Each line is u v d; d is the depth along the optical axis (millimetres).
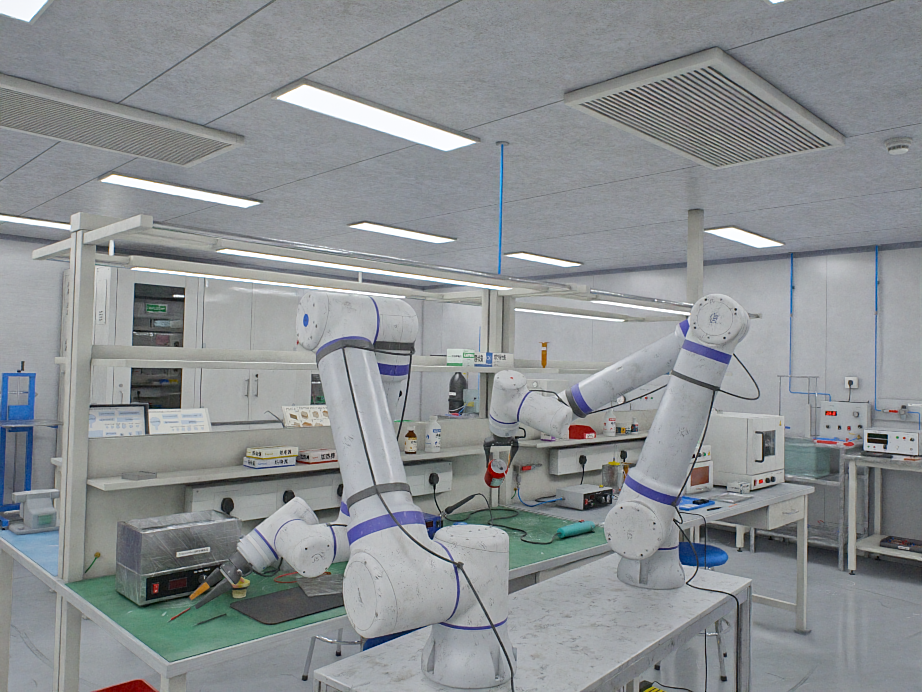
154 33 2285
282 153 3575
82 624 3843
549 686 1437
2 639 2514
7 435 6207
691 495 3628
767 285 6332
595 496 3228
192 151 3447
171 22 2207
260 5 2088
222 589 1753
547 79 2575
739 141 3116
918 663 3591
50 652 3471
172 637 1624
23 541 2425
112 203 4840
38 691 3066
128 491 2125
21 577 4626
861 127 2997
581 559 2504
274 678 3246
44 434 6406
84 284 2029
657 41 2256
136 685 2548
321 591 1950
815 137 3022
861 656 3662
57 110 2913
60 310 6501
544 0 2020
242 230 5736
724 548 5824
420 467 2854
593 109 2770
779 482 4018
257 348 6531
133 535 1842
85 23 2227
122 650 3515
